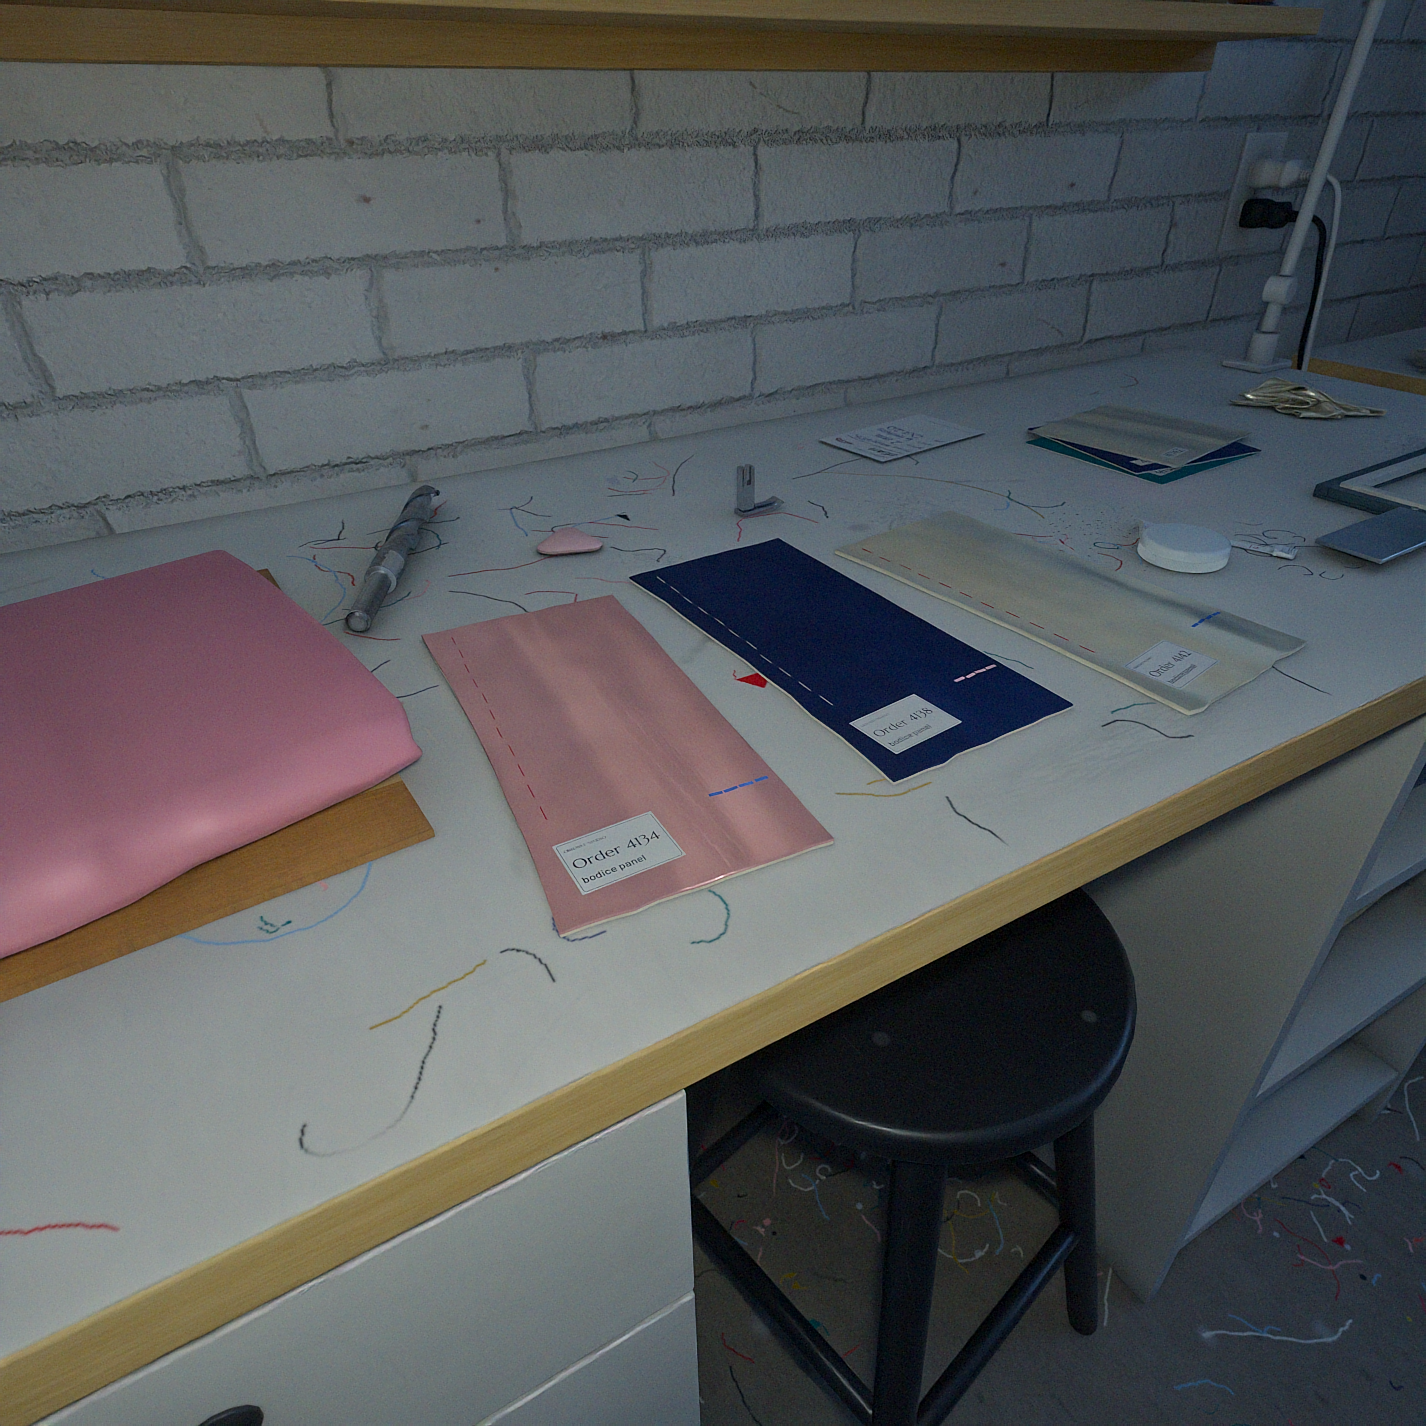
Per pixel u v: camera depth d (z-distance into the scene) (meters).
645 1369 0.389
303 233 0.617
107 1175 0.248
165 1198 0.243
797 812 0.368
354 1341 0.279
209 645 0.412
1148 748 0.407
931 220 0.855
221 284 0.608
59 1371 0.223
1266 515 0.635
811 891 0.335
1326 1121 1.020
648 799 0.376
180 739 0.350
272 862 0.344
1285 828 0.666
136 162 0.559
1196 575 0.556
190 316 0.608
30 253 0.554
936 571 0.557
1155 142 0.944
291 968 0.307
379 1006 0.294
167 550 0.602
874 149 0.793
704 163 0.727
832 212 0.801
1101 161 0.921
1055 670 0.464
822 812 0.372
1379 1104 1.104
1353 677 0.456
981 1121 0.542
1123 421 0.806
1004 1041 0.590
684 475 0.717
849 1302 0.960
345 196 0.619
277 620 0.431
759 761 0.397
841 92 0.755
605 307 0.741
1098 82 0.876
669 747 0.406
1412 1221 1.027
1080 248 0.960
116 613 0.439
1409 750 0.578
